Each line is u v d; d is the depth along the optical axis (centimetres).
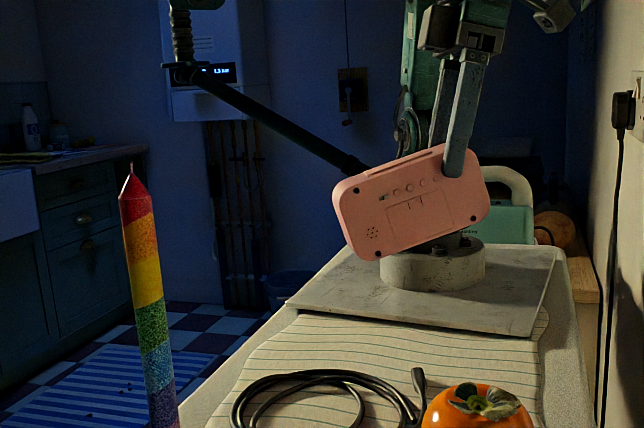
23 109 306.9
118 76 315.4
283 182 298.5
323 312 77.4
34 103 322.4
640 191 79.3
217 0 89.7
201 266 326.1
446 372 60.0
